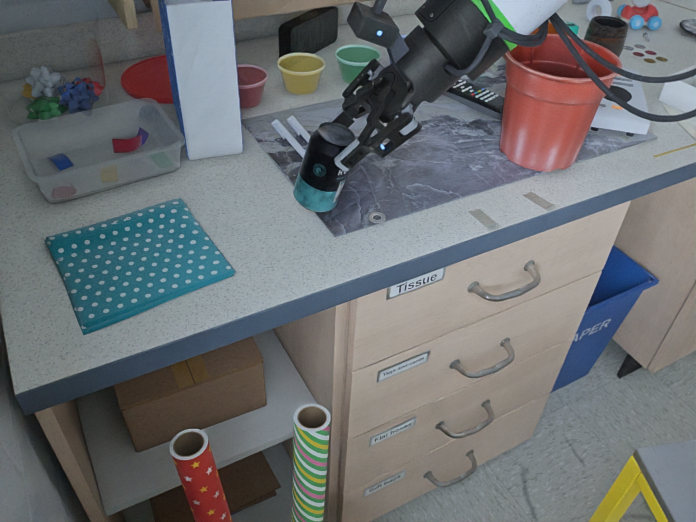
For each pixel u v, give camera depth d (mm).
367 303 827
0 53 1063
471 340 1029
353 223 821
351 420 997
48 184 865
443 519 1414
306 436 761
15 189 854
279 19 1278
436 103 1089
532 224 859
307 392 1065
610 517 875
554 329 1162
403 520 1409
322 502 855
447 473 1343
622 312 1539
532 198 889
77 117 1009
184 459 720
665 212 1447
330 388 961
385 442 1105
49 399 623
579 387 1715
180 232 786
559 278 1048
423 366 1004
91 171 894
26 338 654
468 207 865
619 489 840
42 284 716
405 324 903
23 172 885
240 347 978
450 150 971
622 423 1630
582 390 1708
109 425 999
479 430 1162
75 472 779
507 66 885
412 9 1420
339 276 748
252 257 767
